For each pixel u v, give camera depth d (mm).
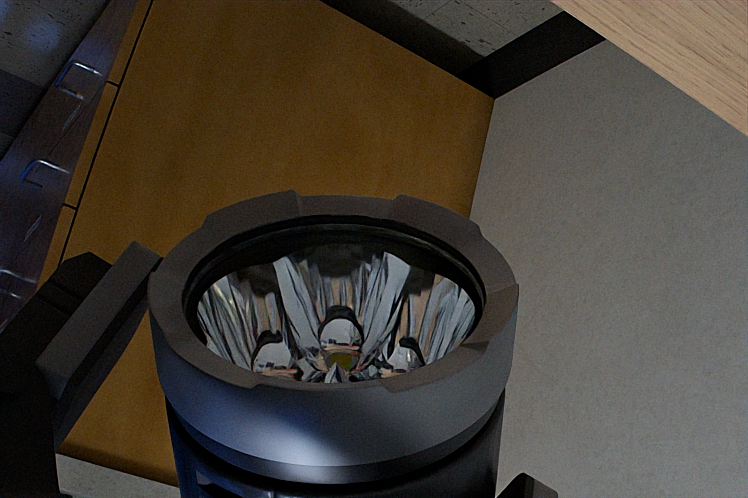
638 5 490
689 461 1159
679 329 1230
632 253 1334
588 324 1358
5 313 1333
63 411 132
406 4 1646
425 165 1612
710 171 1269
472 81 1795
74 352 132
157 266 154
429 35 1725
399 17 1682
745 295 1167
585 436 1300
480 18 1665
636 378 1261
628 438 1241
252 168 1405
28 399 122
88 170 1241
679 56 526
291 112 1453
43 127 1651
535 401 1395
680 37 511
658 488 1182
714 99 560
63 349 132
